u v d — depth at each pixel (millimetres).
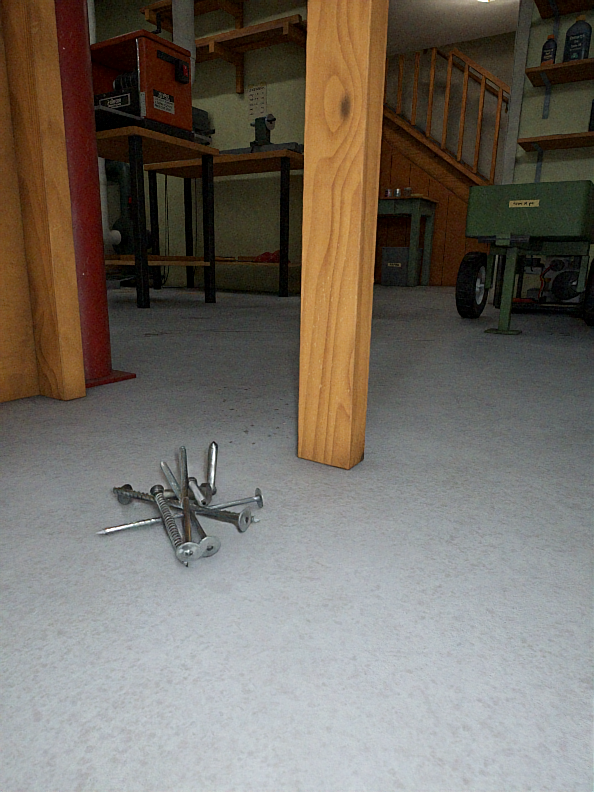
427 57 5891
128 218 4009
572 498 499
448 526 441
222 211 3886
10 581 355
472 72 5683
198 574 367
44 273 765
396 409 792
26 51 692
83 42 812
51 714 253
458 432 689
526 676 282
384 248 5092
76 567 373
